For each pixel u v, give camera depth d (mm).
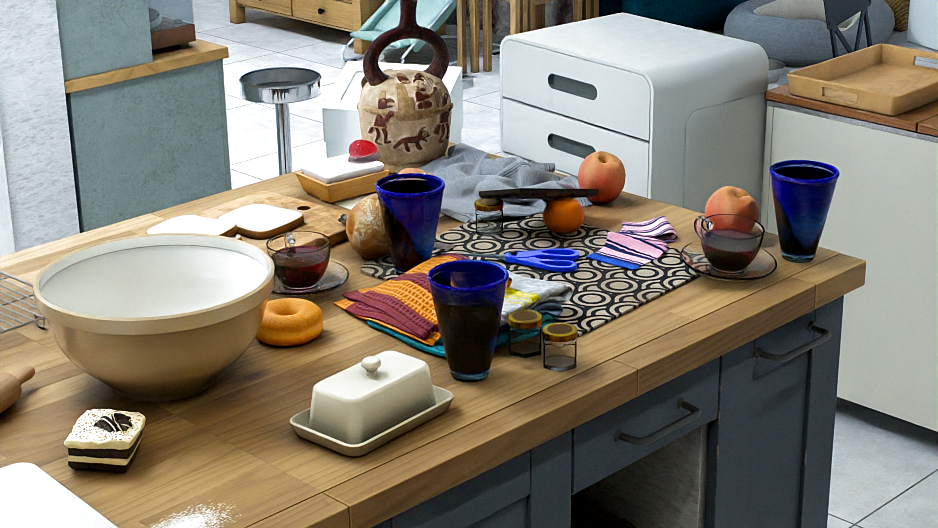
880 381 3769
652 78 3570
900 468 3706
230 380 2045
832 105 3664
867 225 3683
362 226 2394
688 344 2131
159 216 2629
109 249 2112
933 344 3641
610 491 2441
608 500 2449
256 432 1911
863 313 3753
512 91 3945
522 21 6771
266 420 1940
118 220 4238
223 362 1961
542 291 2163
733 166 3797
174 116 4283
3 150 3934
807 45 6985
